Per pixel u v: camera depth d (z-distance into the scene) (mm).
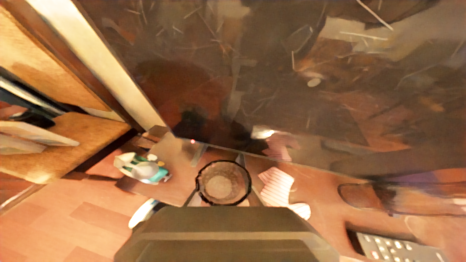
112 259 556
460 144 128
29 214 656
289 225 62
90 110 822
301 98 125
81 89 444
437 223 266
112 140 573
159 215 70
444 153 145
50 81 440
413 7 61
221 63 113
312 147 207
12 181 631
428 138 131
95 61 395
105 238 605
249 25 83
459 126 111
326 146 193
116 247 584
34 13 284
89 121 613
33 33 302
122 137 627
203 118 210
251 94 137
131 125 652
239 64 109
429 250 219
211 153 367
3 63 415
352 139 163
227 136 251
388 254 212
